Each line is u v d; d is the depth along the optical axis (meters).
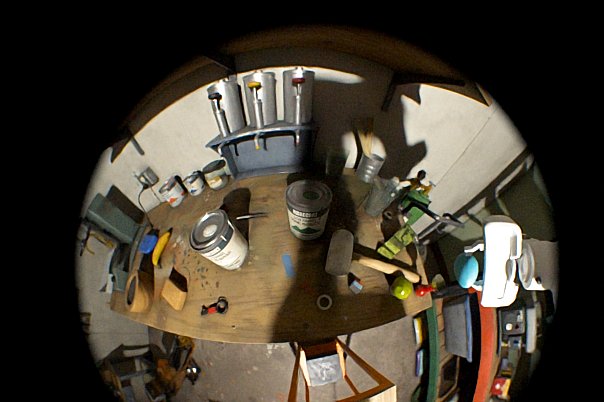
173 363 0.447
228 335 0.240
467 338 0.453
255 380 0.835
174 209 0.347
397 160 0.447
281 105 0.211
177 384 0.443
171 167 0.240
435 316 0.752
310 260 0.327
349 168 0.512
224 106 0.118
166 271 0.259
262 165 0.436
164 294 0.211
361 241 0.364
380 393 0.247
